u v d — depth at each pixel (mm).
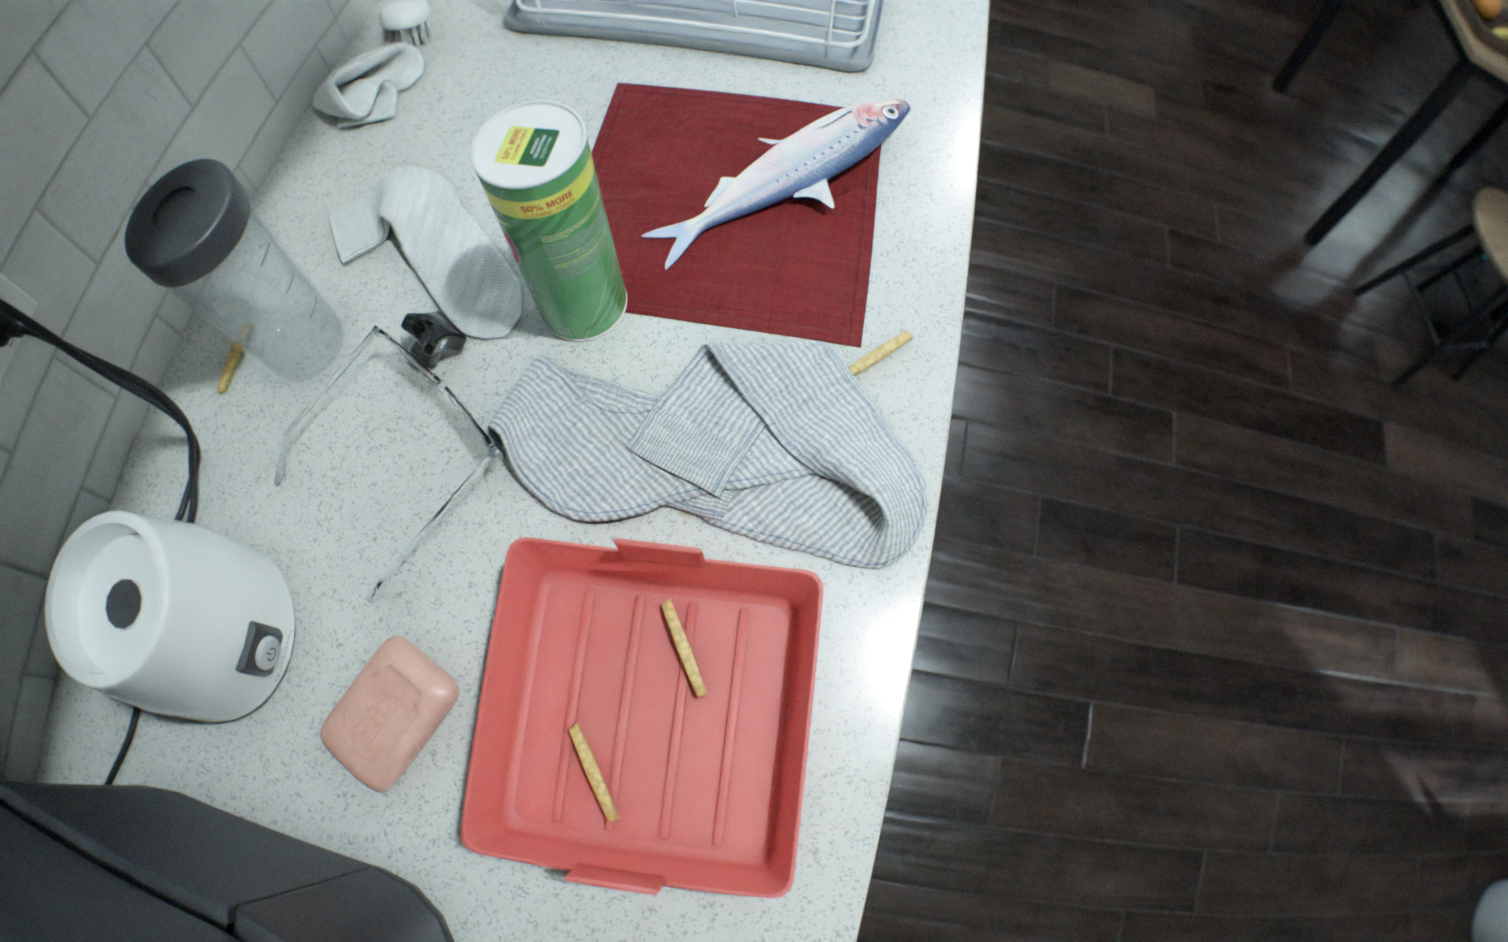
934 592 1412
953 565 1429
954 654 1373
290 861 374
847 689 481
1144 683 1348
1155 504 1467
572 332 549
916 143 629
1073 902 1215
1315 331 1612
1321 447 1510
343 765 440
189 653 379
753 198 586
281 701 473
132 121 453
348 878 379
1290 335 1606
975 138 632
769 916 433
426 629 492
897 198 608
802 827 452
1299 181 1774
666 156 621
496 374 555
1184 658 1362
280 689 476
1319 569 1416
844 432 521
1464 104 1973
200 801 435
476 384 552
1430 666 1334
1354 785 1259
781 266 584
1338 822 1235
